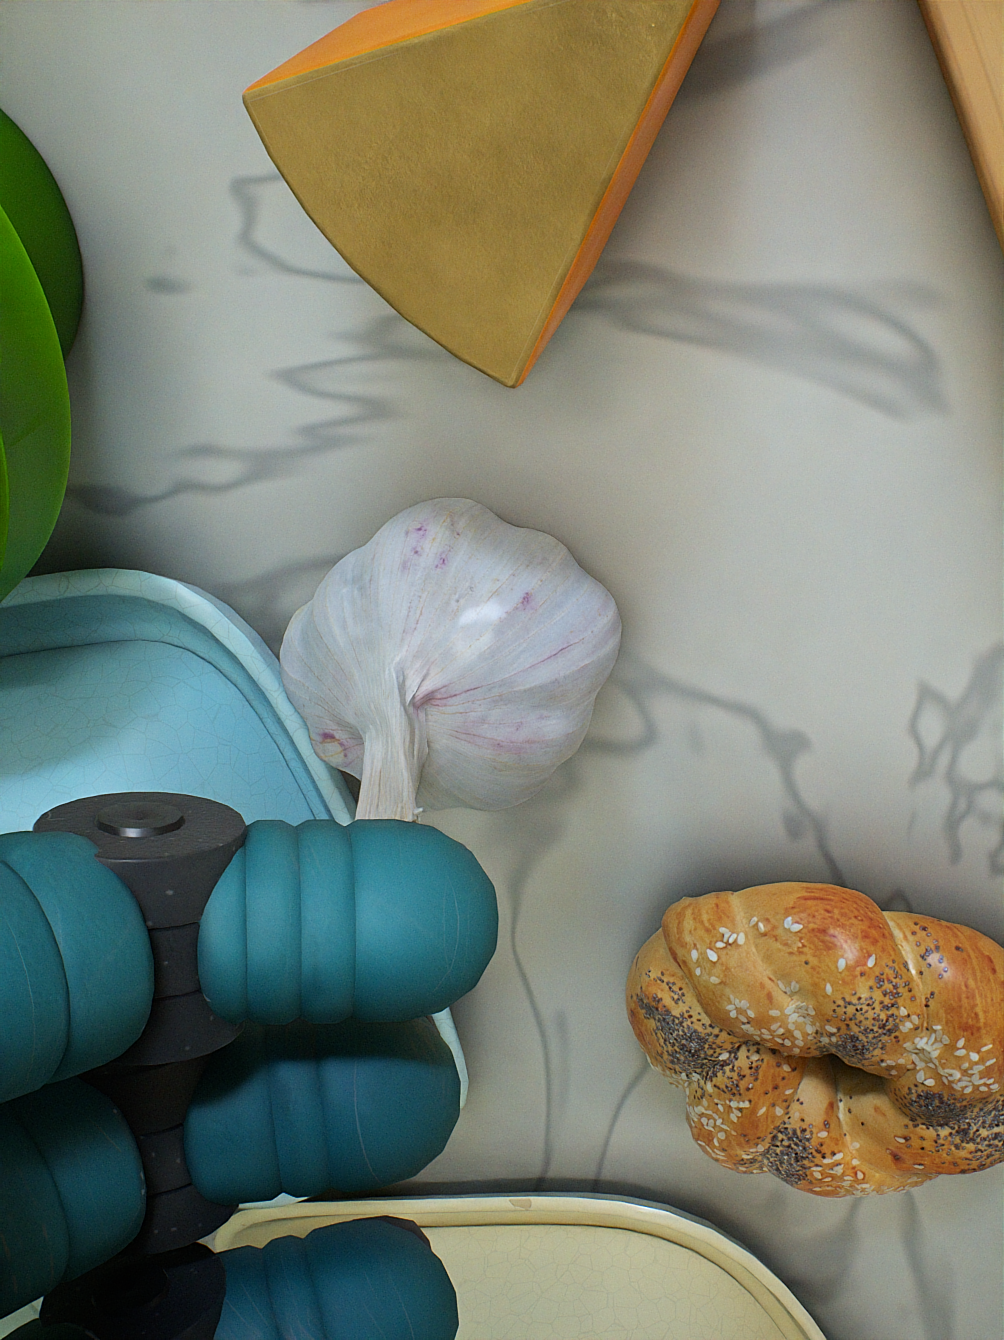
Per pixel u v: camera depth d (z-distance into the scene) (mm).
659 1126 375
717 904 307
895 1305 394
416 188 201
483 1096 387
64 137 263
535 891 338
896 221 231
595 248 224
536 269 204
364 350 271
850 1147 321
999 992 293
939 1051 294
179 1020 95
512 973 356
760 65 223
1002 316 235
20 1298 94
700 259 244
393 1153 107
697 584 280
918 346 242
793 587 275
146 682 305
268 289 270
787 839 309
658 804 313
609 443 268
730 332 250
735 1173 378
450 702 254
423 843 100
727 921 304
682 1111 369
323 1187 108
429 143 197
